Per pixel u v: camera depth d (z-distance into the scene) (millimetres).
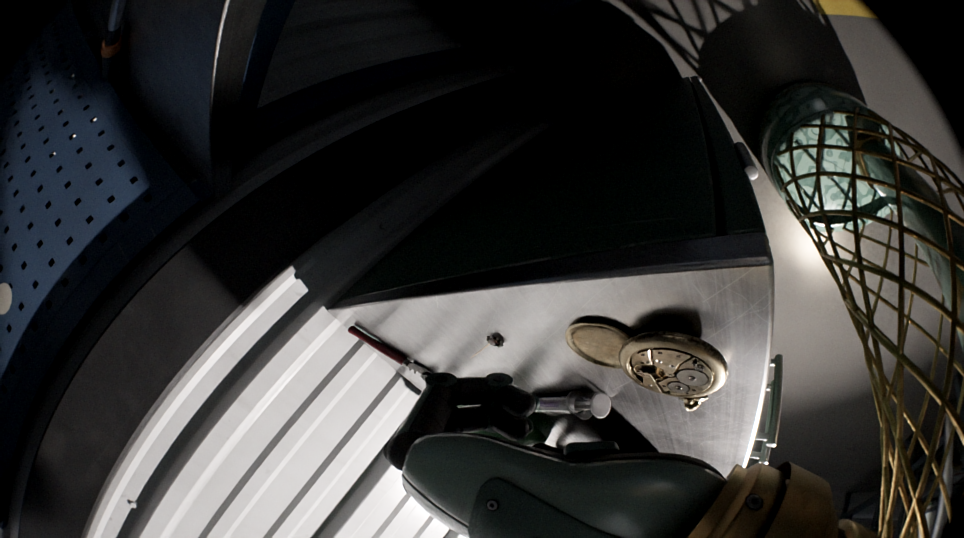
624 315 125
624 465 58
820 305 647
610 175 191
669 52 440
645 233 116
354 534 442
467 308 196
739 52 321
